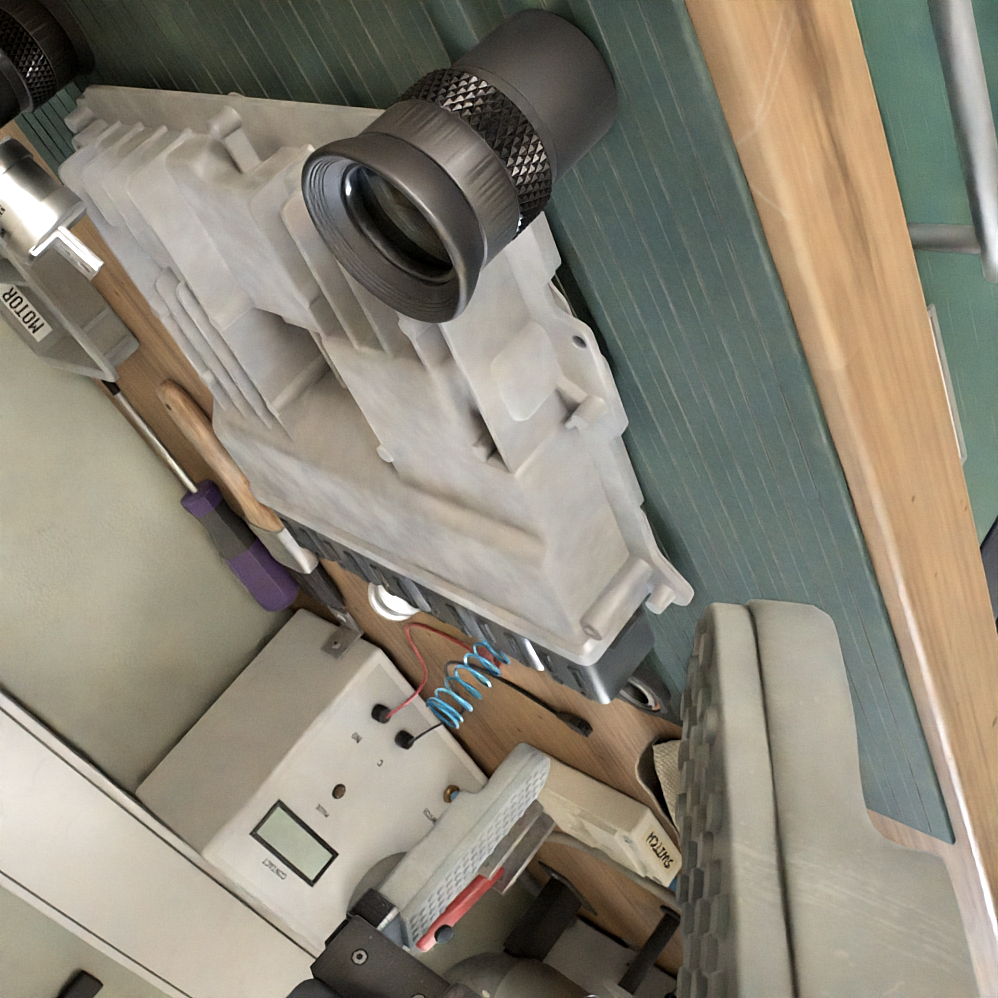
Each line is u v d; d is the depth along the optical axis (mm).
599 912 1035
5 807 710
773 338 245
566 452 316
